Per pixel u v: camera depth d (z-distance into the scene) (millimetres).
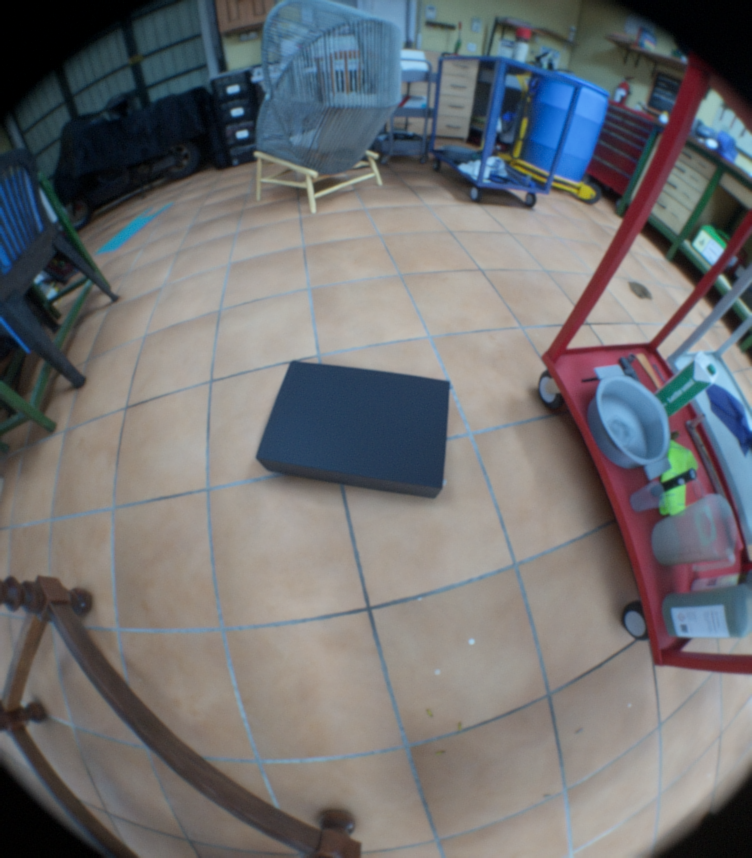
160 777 298
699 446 524
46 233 467
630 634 451
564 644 479
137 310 891
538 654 476
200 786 230
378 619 514
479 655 481
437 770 371
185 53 811
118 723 344
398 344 789
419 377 643
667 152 166
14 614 393
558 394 644
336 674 465
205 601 510
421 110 1203
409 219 1124
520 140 1323
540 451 664
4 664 299
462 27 1012
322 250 997
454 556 566
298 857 236
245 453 650
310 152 906
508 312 865
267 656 473
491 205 1263
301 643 489
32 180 294
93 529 549
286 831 212
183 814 253
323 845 201
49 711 290
